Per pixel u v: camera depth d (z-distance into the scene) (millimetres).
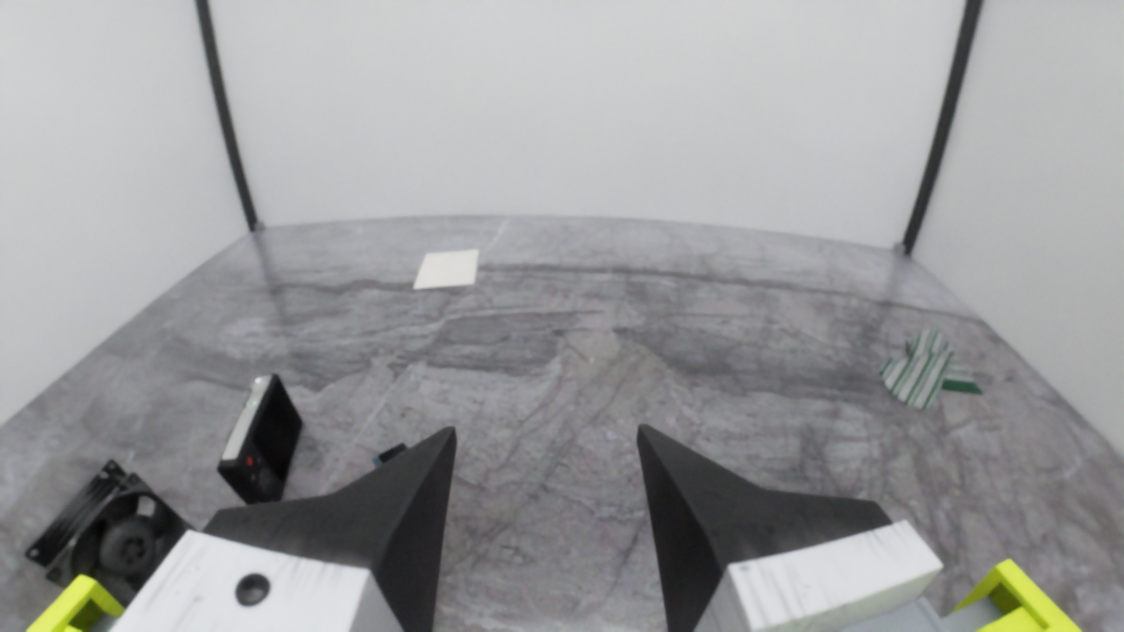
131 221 447
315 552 52
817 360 371
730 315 440
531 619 194
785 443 289
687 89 544
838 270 543
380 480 76
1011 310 372
